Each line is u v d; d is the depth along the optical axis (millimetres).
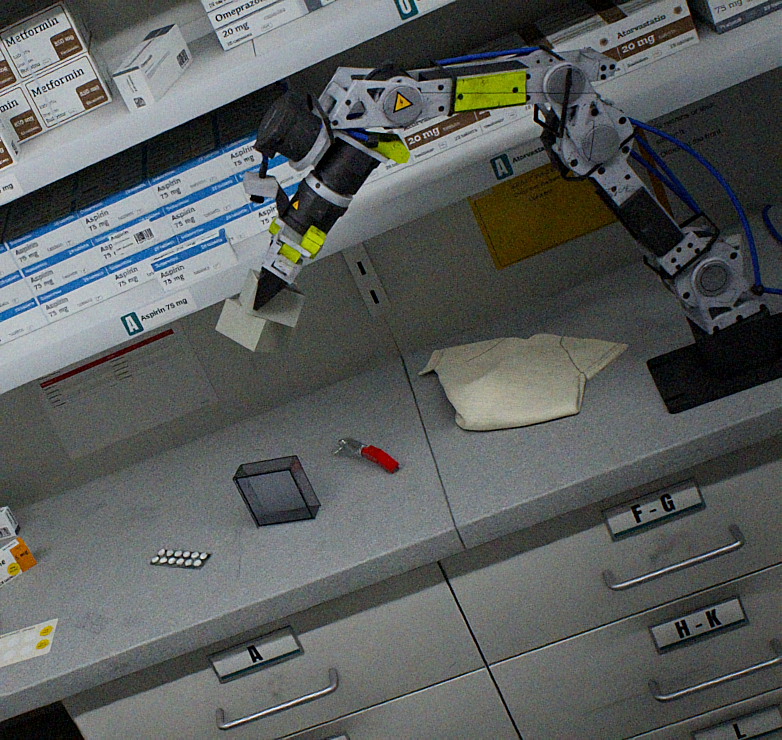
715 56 1905
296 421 2321
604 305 2196
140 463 2435
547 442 1977
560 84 1727
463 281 2288
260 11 1981
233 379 2376
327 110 1776
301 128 1736
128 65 1946
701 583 1963
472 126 2025
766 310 1861
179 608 2043
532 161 1947
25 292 2146
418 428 2147
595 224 2236
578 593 1978
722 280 1839
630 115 1915
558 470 1916
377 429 2195
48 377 2385
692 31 1956
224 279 2037
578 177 1788
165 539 2207
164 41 1988
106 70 2115
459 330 2323
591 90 1736
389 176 2057
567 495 1889
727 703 2045
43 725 2651
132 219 2094
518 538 1945
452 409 2148
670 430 1879
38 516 2442
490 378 2061
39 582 2267
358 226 1996
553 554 1953
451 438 2087
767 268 2083
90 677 2042
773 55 1874
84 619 2126
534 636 2010
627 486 1880
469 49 2133
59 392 2396
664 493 1903
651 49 1968
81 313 2147
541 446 1976
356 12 1873
